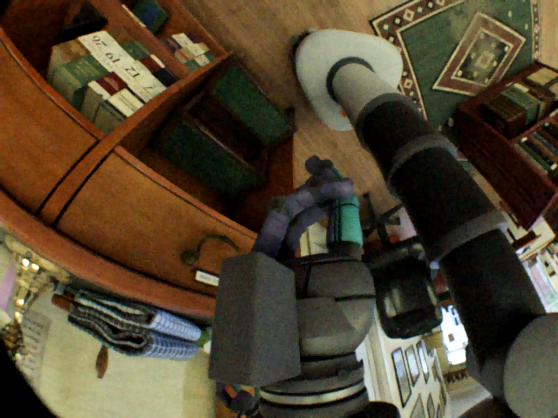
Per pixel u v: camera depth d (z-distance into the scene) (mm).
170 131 516
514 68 809
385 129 315
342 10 654
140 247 178
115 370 195
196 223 269
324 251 1582
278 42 729
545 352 56
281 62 793
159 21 487
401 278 1424
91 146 162
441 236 186
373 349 1334
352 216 84
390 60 595
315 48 554
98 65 211
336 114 734
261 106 714
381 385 1092
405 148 262
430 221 205
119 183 184
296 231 103
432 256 193
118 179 185
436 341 2584
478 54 774
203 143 564
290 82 865
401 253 1163
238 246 321
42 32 145
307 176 1312
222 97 665
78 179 137
